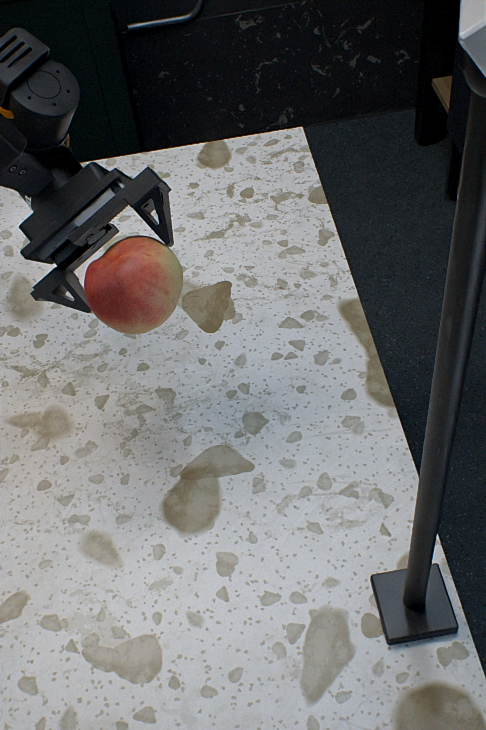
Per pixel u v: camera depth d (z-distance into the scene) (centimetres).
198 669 70.5
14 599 75.9
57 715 69.1
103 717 68.7
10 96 64.6
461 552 162.4
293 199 107.5
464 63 33.0
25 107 64.4
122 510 80.8
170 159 114.9
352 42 235.0
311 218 104.9
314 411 86.2
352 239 220.3
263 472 82.1
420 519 59.5
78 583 76.4
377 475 80.8
